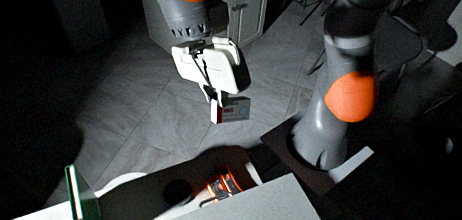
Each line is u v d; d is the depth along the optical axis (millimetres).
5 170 1451
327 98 925
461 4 2316
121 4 2944
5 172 1453
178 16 485
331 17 758
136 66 2405
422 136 1872
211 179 961
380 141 2042
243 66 495
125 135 1989
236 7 2217
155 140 1974
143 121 2067
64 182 1765
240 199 665
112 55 2476
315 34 2764
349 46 774
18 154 1868
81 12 2269
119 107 2135
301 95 2279
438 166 1900
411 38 1982
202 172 1005
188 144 1965
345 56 800
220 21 506
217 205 655
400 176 1881
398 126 2130
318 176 1157
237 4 2205
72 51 2411
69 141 1942
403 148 1849
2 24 2672
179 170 1006
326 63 963
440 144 1803
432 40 2777
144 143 1957
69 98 2168
